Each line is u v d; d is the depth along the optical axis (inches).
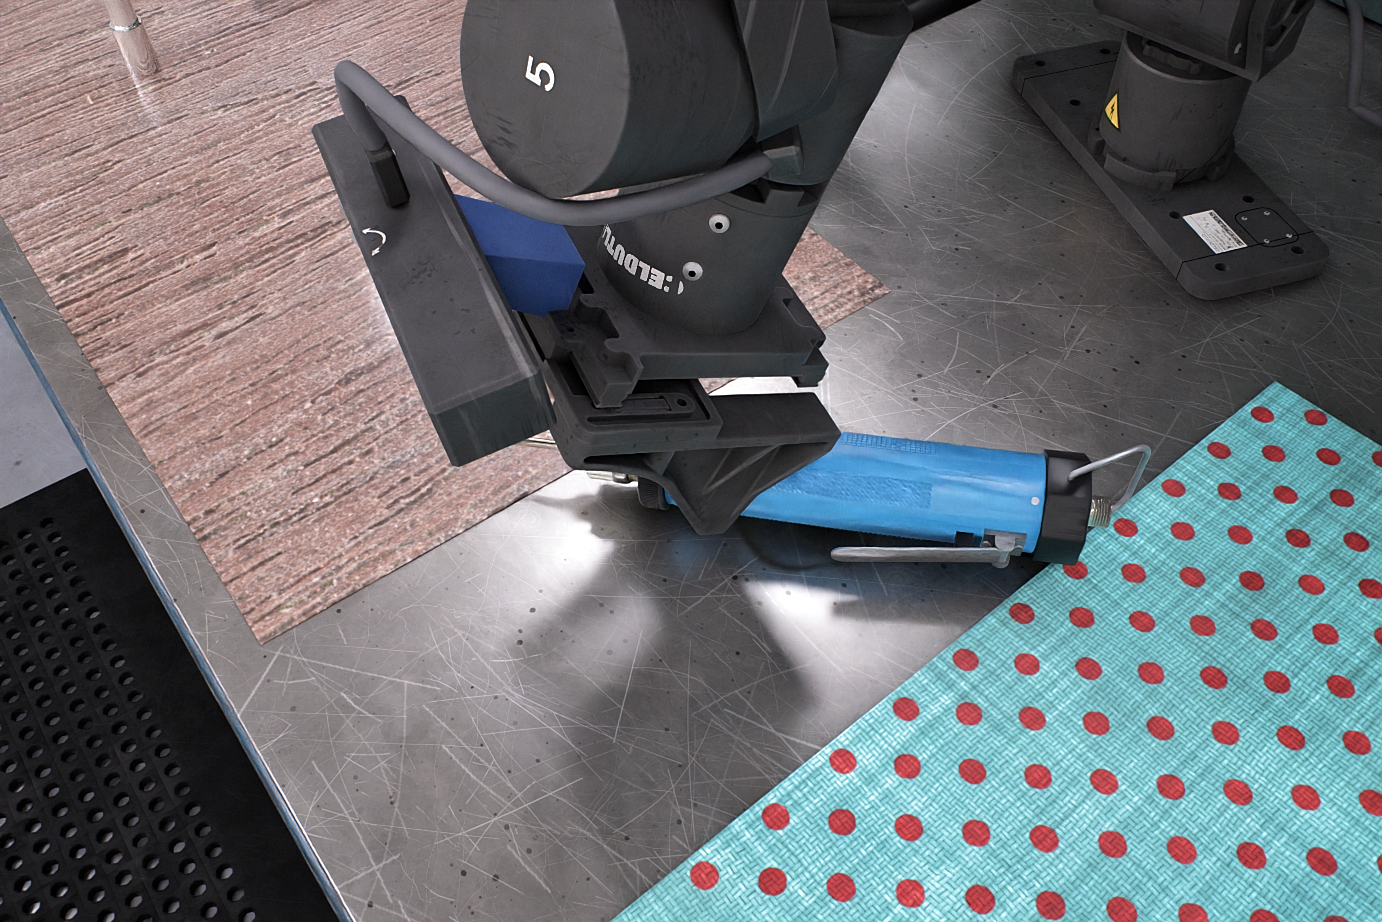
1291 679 16.75
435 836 15.60
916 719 16.46
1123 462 19.45
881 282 22.38
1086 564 18.07
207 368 21.23
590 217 11.31
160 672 57.91
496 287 12.51
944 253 22.88
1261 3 19.65
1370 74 26.49
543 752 16.34
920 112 25.89
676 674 17.08
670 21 10.46
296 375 21.08
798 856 15.25
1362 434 19.73
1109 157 23.54
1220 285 21.60
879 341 21.37
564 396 13.88
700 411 14.78
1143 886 14.92
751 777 16.05
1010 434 19.88
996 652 17.12
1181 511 18.68
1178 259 22.06
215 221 23.91
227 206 24.22
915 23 22.12
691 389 14.98
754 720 16.59
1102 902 14.80
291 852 52.14
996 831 15.41
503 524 18.88
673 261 13.96
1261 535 18.36
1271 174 24.25
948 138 25.26
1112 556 18.16
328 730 16.62
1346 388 20.40
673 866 15.28
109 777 54.40
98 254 23.32
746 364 14.84
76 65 27.74
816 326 16.15
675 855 15.37
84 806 53.39
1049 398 20.39
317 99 26.64
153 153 25.44
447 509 19.07
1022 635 17.29
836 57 11.44
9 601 60.58
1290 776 15.82
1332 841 15.24
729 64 11.04
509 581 18.18
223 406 20.63
